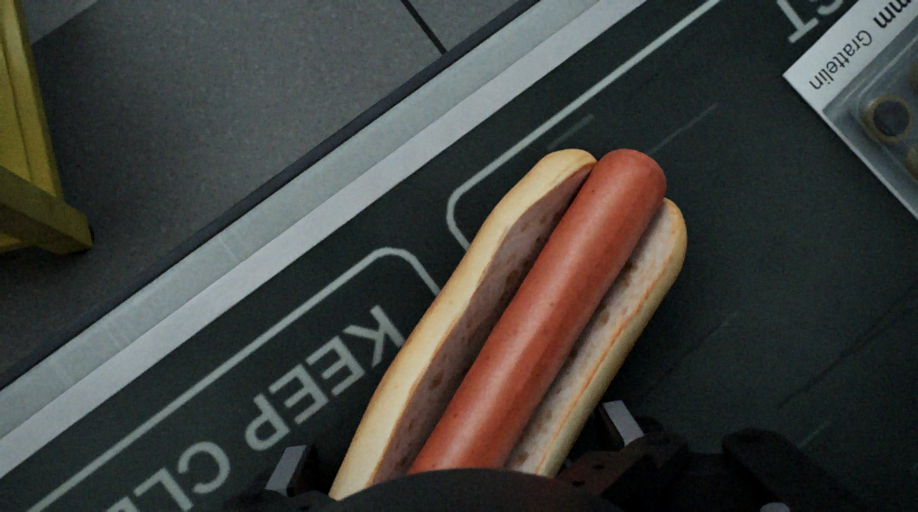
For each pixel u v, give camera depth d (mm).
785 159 294
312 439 269
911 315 293
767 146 293
